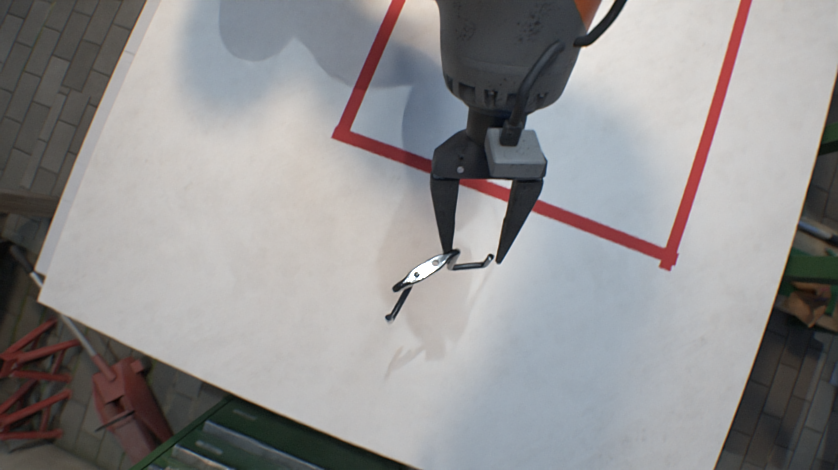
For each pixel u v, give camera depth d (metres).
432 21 0.715
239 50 0.711
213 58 0.710
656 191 0.701
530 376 0.685
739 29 0.716
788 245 0.697
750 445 1.377
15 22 1.449
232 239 0.695
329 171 0.701
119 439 1.247
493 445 0.679
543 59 0.235
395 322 0.689
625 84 0.710
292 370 0.684
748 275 0.694
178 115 0.705
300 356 0.685
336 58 0.711
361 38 0.713
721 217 0.699
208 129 0.704
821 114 0.709
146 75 0.709
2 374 1.147
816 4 0.720
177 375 1.385
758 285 0.693
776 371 1.391
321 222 0.696
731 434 1.379
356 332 0.688
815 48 0.716
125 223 0.695
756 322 0.690
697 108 0.709
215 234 0.695
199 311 0.688
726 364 0.686
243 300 0.689
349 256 0.694
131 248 0.693
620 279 0.693
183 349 0.685
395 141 0.704
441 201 0.375
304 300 0.690
